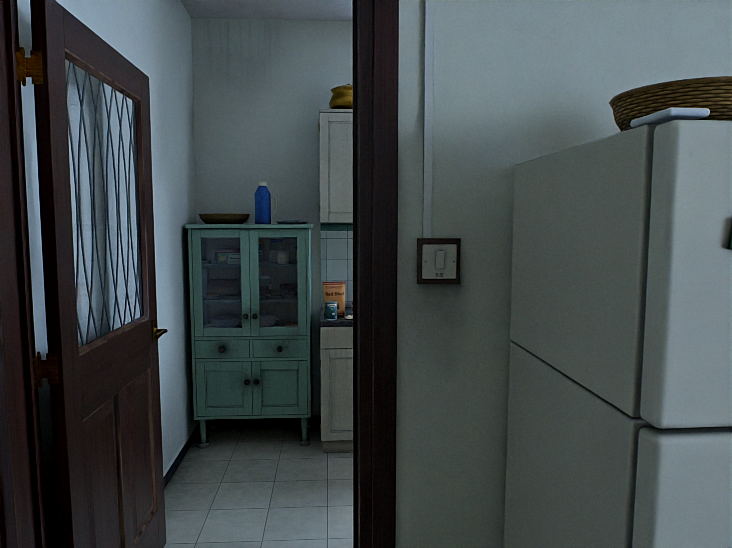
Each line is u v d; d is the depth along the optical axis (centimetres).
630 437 84.5
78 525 163.1
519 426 133.8
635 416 84.1
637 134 81.9
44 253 151.5
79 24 165.8
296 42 378.0
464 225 140.5
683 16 139.1
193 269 346.8
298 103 382.0
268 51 377.3
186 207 358.5
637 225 82.1
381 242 138.1
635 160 82.5
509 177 140.1
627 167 84.7
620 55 139.0
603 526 92.6
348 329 341.1
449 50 136.0
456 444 146.1
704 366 77.1
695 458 78.4
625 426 85.7
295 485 309.3
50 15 148.0
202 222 385.5
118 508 198.1
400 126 137.0
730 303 76.4
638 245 81.9
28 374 146.1
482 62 136.9
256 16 371.0
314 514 278.3
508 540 142.1
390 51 133.8
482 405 145.5
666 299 76.0
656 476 78.4
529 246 126.6
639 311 82.4
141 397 221.7
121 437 198.5
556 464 111.9
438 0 134.7
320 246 392.6
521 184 131.5
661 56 139.7
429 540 148.2
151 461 235.8
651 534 79.4
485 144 138.9
